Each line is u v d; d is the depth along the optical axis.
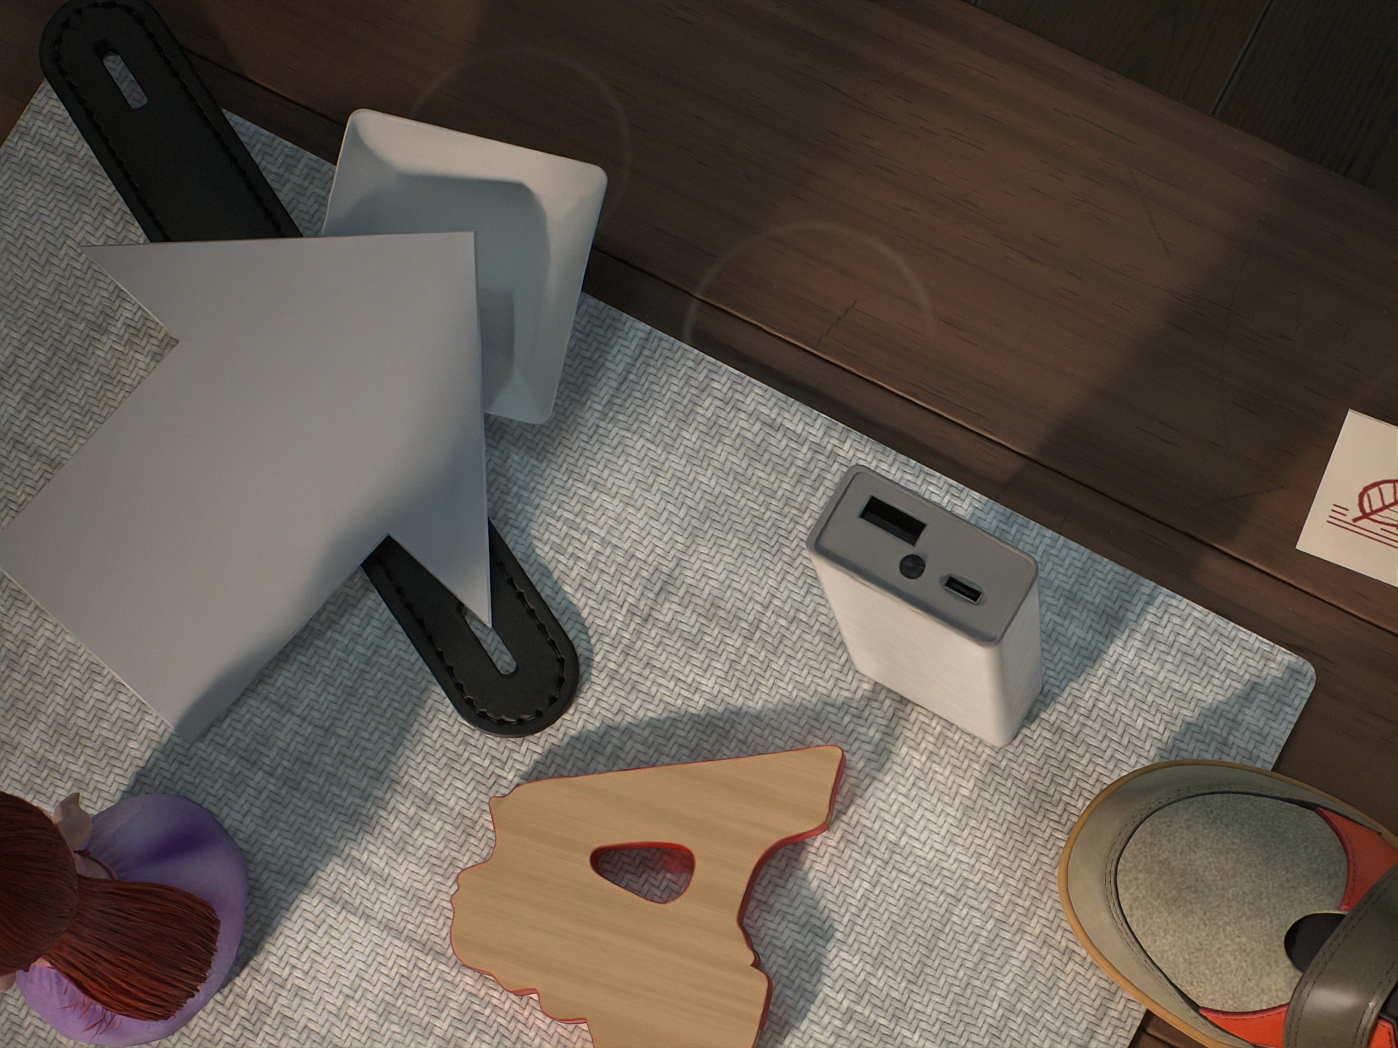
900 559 0.462
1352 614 0.575
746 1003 0.547
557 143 0.599
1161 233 0.593
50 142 0.598
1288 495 0.580
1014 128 0.598
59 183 0.596
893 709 0.569
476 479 0.570
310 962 0.560
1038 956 0.558
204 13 0.607
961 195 0.595
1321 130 1.407
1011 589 0.461
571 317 0.573
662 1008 0.547
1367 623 0.574
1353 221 0.593
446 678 0.569
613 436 0.582
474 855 0.564
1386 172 1.402
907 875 0.562
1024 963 0.558
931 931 0.559
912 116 0.599
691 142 0.599
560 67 0.603
